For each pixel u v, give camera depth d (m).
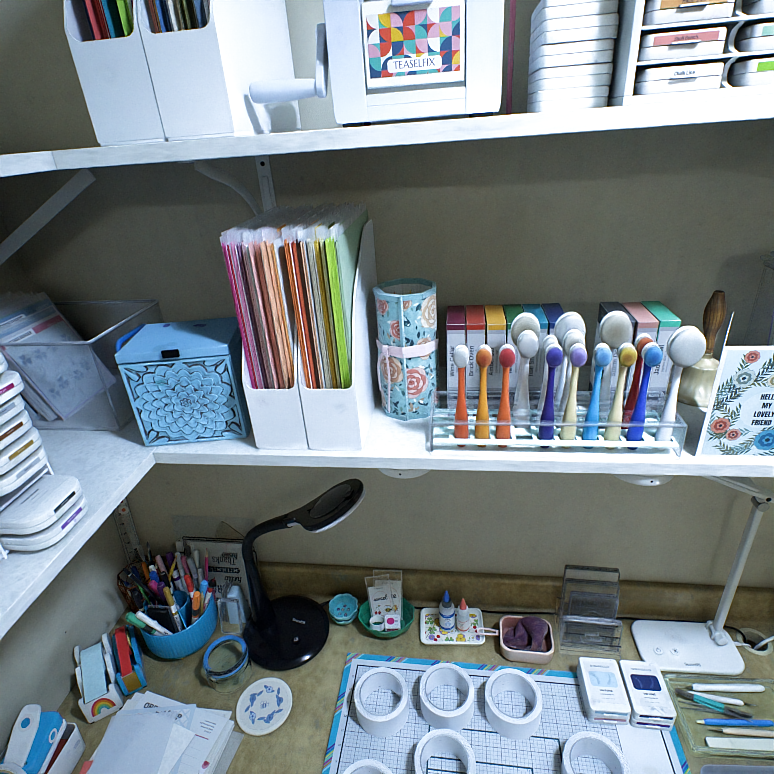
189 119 0.527
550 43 0.487
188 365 0.683
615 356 0.676
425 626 1.106
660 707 0.883
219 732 0.922
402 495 1.056
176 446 0.731
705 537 1.005
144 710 0.966
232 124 0.524
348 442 0.683
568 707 0.934
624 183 0.735
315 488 1.078
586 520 1.024
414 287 0.743
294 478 1.073
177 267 0.887
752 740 0.860
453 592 1.138
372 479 1.047
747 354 0.558
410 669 1.020
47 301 0.874
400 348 0.697
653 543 1.028
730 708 0.892
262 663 1.045
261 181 0.797
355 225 0.674
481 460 0.654
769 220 0.733
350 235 0.643
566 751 0.827
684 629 1.049
